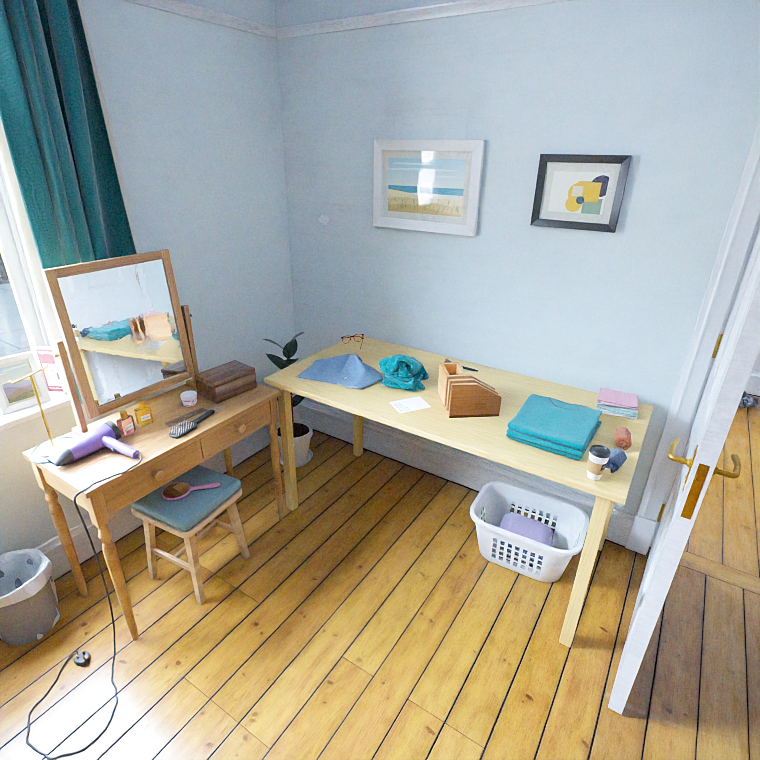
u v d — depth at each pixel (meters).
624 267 1.996
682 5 1.624
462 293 2.430
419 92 2.195
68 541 1.962
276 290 2.934
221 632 1.962
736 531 2.527
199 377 2.142
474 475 2.764
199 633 1.957
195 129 2.237
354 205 2.589
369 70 2.284
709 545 2.434
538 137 1.998
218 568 2.260
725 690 1.776
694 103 1.696
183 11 2.049
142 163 2.072
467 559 2.330
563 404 1.992
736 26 1.573
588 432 1.767
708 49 1.628
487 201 2.202
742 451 3.209
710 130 1.698
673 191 1.817
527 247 2.178
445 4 1.988
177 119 2.154
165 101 2.089
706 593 2.168
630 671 1.602
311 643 1.924
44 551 2.112
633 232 1.934
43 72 1.565
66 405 2.036
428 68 2.137
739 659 1.886
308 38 2.394
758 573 2.275
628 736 1.632
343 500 2.709
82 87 1.756
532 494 2.394
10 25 1.499
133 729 1.632
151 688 1.756
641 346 2.067
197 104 2.215
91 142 1.829
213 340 2.626
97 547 2.321
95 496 1.613
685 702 1.736
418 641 1.938
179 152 2.199
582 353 2.212
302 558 2.322
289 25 2.424
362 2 2.191
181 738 1.609
